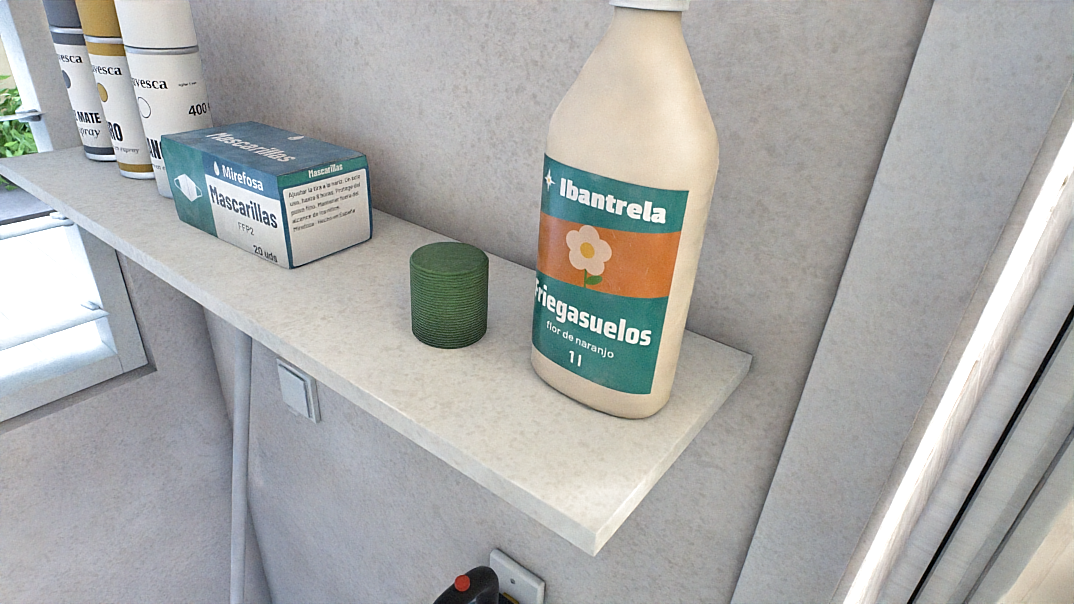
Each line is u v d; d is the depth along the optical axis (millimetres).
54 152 780
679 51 303
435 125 581
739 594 546
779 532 496
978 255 346
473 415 382
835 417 432
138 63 596
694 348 468
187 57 611
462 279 418
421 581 946
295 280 521
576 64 469
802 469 463
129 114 676
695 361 453
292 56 675
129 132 684
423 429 371
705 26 402
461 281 419
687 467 545
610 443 368
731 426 502
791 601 513
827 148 384
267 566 1394
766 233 427
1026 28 299
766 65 388
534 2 471
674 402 408
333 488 1019
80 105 725
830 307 419
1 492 920
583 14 451
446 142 581
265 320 463
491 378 417
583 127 324
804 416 446
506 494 344
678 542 585
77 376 980
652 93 302
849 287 395
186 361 1090
